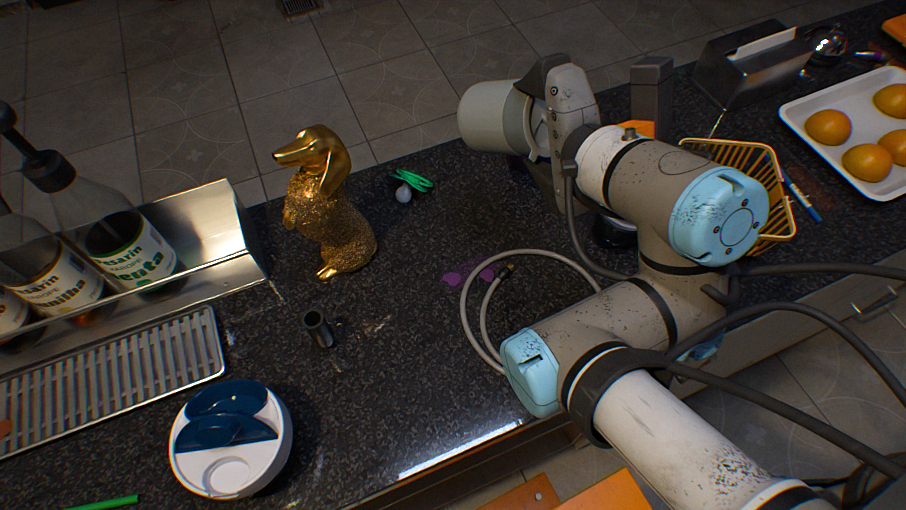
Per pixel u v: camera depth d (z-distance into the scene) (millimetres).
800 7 2605
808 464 1480
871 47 989
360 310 716
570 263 741
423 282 737
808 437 1519
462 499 1452
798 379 1611
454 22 2581
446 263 753
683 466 260
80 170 2118
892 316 1717
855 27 1022
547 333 357
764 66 838
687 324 368
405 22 2589
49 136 2224
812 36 949
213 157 2140
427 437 626
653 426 282
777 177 724
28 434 620
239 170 2100
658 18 2572
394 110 2263
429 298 724
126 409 632
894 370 1618
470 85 2337
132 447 625
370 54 2464
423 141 2165
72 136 2221
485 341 682
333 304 722
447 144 874
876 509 200
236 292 734
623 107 913
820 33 941
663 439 274
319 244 774
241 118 2255
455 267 749
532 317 706
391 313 713
